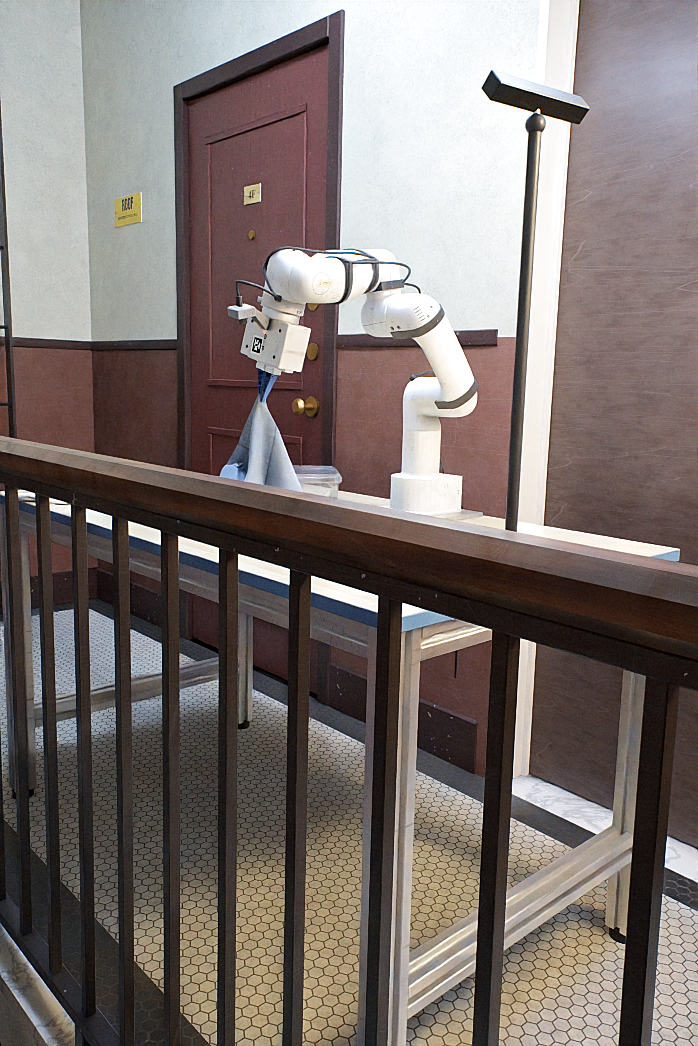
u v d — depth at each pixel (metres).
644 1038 0.578
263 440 1.566
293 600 0.819
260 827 1.984
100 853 1.865
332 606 1.116
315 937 1.605
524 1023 1.410
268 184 2.736
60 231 3.601
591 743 2.112
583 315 2.019
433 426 1.760
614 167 1.929
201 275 3.075
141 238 3.345
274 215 2.727
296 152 2.618
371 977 0.782
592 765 2.116
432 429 1.759
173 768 1.044
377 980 0.776
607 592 0.535
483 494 2.172
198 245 3.071
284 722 2.583
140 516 1.019
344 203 2.461
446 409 1.698
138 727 2.523
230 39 2.795
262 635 2.995
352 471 2.541
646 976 0.568
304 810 0.857
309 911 1.681
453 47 2.118
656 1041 1.383
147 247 3.317
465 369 1.655
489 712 0.646
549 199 2.009
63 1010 1.415
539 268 2.020
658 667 0.529
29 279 3.543
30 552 3.703
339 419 2.563
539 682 2.214
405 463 1.785
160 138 3.171
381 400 2.420
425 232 2.239
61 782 2.180
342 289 1.485
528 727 2.235
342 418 2.553
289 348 1.477
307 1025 1.392
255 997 1.450
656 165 1.856
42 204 3.538
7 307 3.341
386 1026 0.792
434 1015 1.421
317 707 2.706
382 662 0.731
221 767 0.947
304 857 0.866
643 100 1.866
